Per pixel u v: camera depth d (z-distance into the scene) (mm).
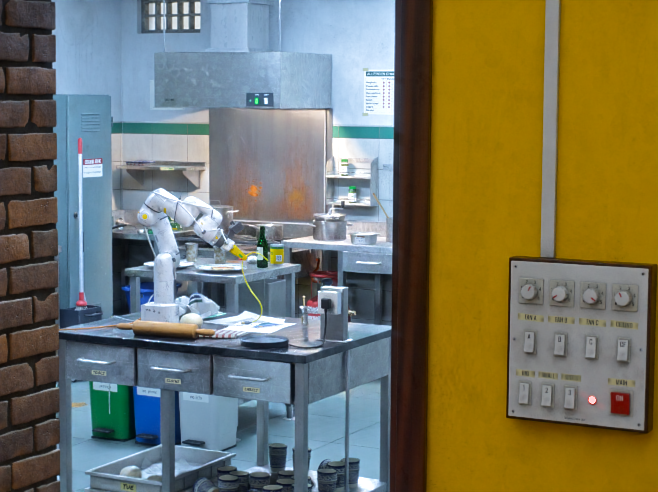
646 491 3344
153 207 6036
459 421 3543
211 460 6392
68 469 5985
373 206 10069
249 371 5523
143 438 7759
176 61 9874
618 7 3286
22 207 4277
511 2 3400
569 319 3346
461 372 3530
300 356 5403
